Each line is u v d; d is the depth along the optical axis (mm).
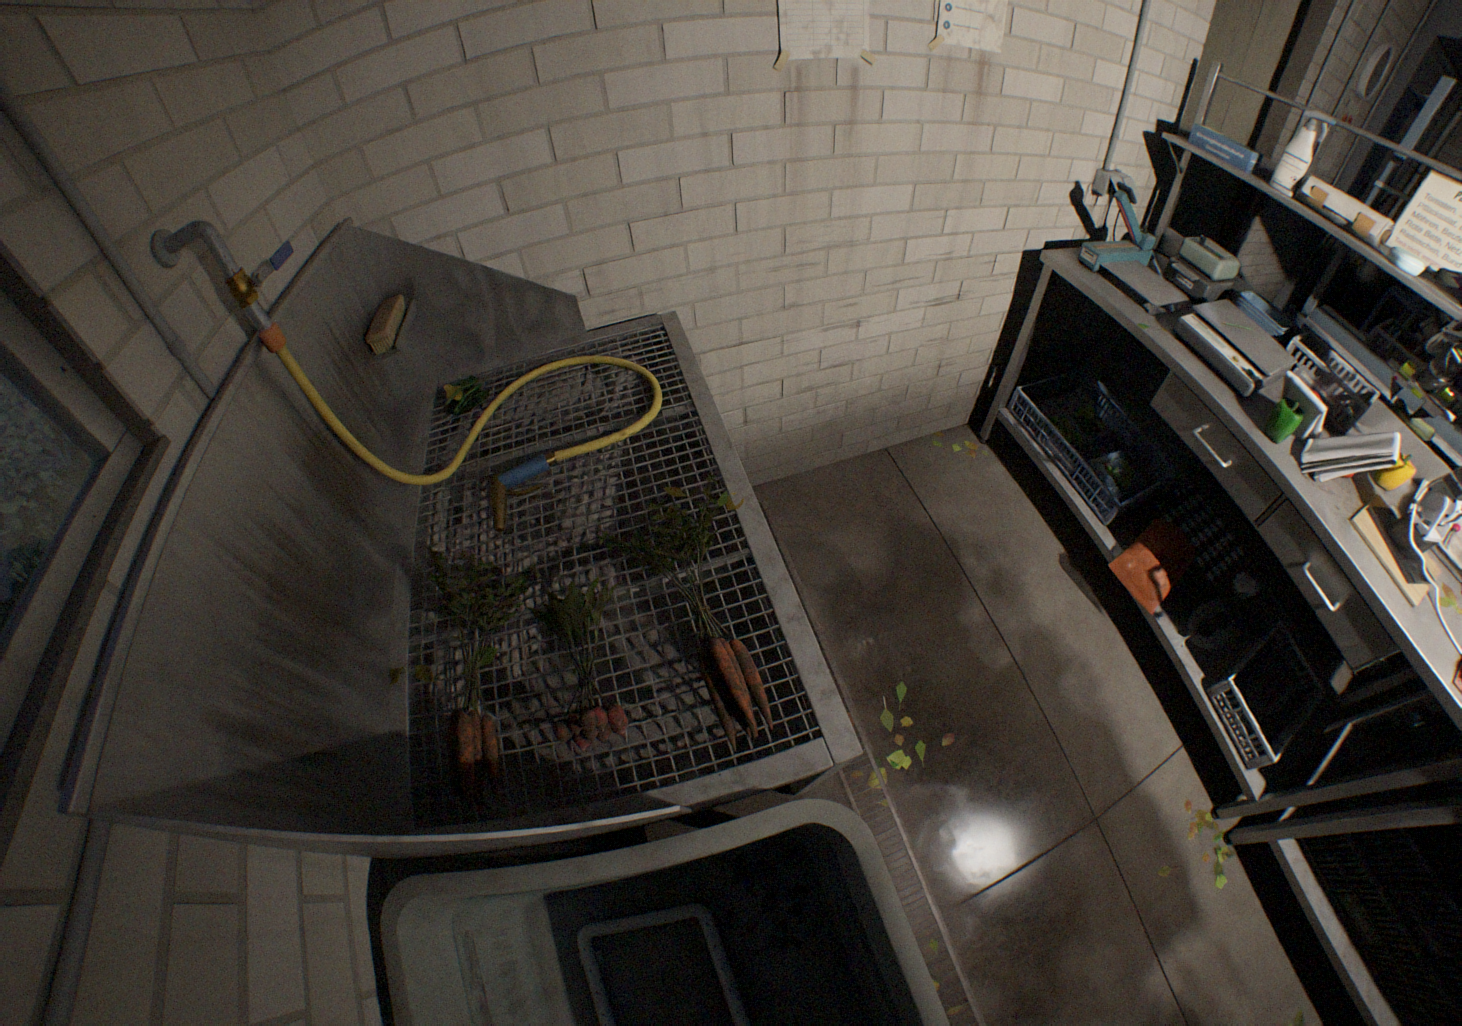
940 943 874
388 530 750
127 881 150
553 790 570
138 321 302
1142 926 761
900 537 1706
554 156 871
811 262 1246
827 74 880
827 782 1210
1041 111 1026
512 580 694
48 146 162
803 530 1754
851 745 547
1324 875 537
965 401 1913
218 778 258
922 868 1020
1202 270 1088
